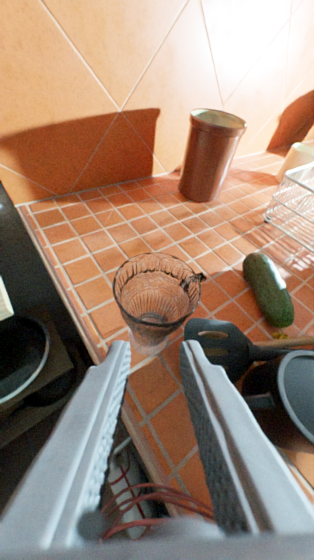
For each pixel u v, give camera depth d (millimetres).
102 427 59
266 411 193
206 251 387
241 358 243
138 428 208
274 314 281
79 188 443
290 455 212
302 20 480
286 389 180
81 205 422
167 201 475
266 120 654
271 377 192
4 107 294
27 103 304
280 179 609
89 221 394
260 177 626
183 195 495
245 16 399
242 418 62
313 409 173
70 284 302
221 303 317
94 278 315
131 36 321
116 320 276
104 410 65
